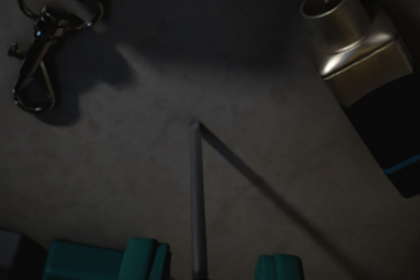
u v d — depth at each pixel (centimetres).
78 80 23.1
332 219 27.3
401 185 23.2
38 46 21.4
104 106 23.7
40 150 24.7
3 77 22.9
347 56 20.0
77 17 21.8
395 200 26.9
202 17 22.0
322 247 28.1
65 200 26.0
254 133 24.7
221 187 26.1
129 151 24.9
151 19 22.0
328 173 25.9
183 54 22.7
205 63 23.0
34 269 28.0
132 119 24.1
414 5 22.2
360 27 20.0
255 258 28.3
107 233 27.1
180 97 23.7
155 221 26.9
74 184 25.6
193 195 20.4
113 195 26.0
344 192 26.5
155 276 14.1
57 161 25.0
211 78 23.3
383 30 19.9
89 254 26.7
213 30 22.3
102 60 22.7
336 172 25.9
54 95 23.0
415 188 23.4
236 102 23.9
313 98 24.0
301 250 28.2
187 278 28.8
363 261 28.7
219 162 25.4
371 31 20.1
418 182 23.2
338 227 27.6
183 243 27.6
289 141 25.0
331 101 24.1
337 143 25.2
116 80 23.2
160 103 23.8
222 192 26.2
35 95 23.3
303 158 25.5
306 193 26.4
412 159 22.5
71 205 26.2
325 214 27.1
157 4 21.7
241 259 28.3
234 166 25.5
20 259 26.9
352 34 19.9
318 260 28.6
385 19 20.4
